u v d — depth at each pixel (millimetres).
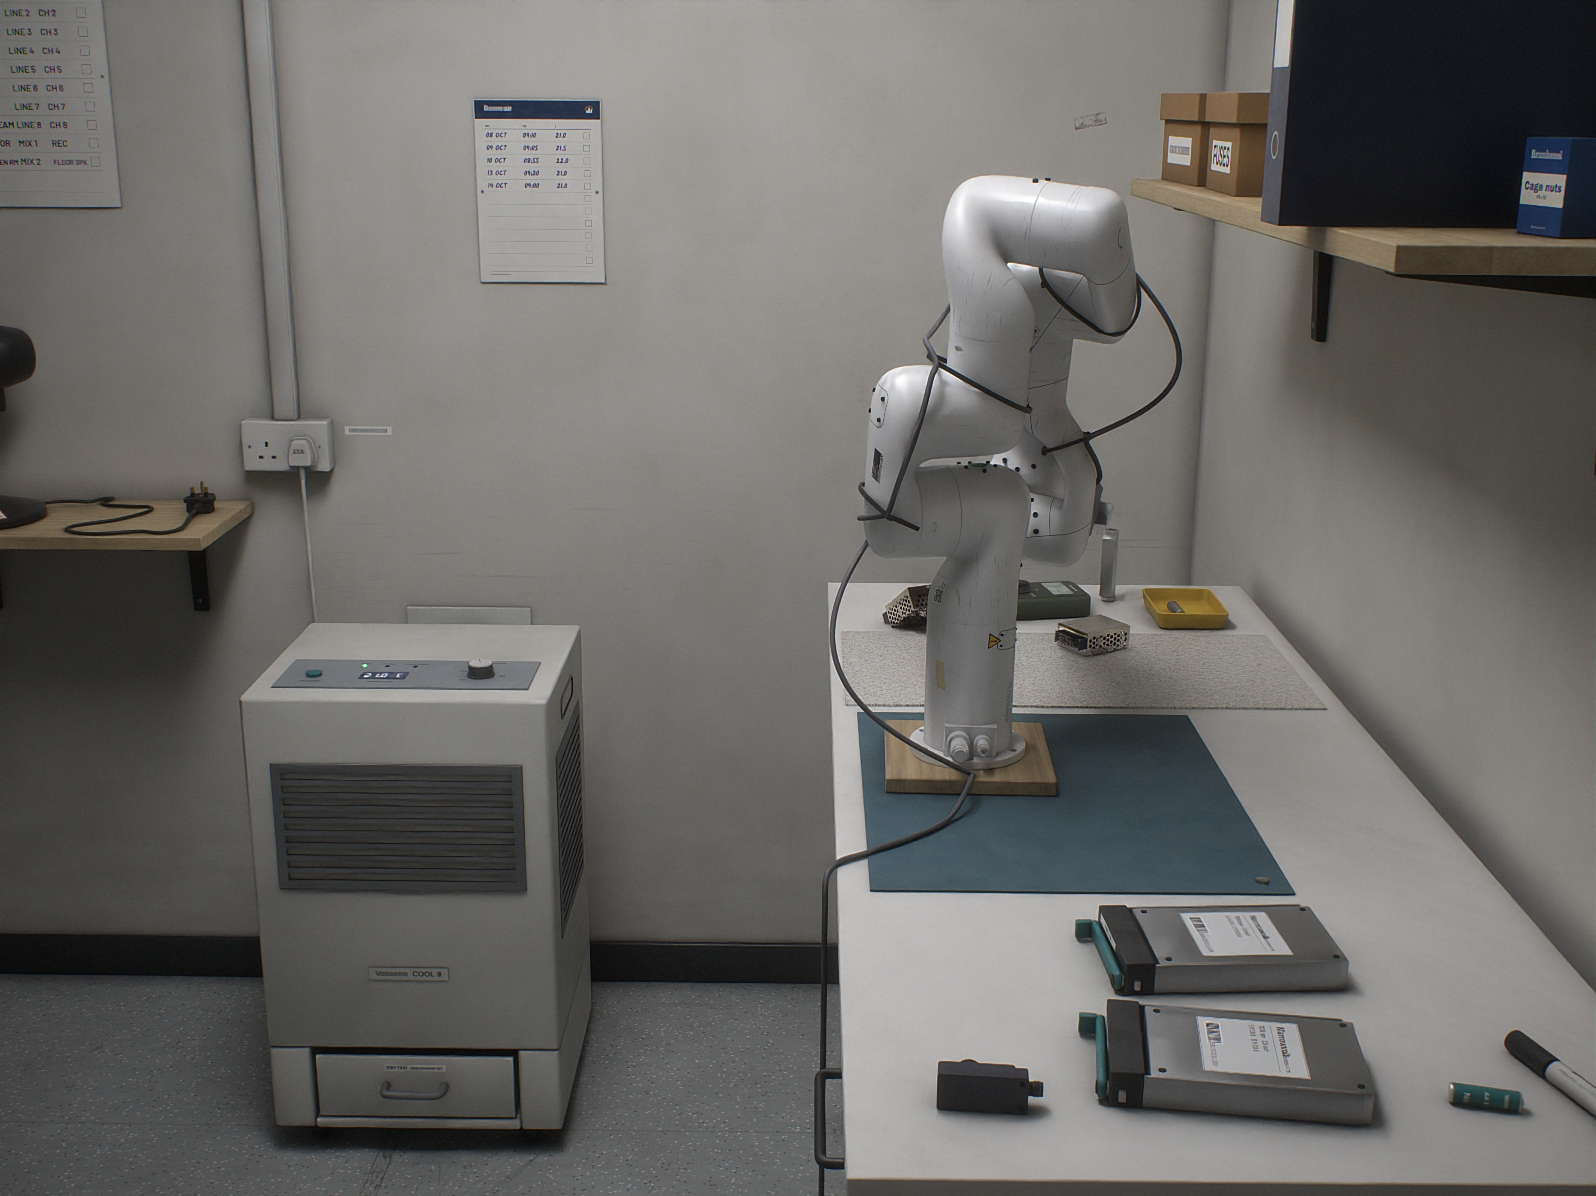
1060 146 2851
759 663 3100
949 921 1535
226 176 2877
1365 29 1401
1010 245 1713
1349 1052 1275
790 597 3066
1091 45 2807
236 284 2926
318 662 2663
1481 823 1716
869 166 2863
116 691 3127
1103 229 1668
